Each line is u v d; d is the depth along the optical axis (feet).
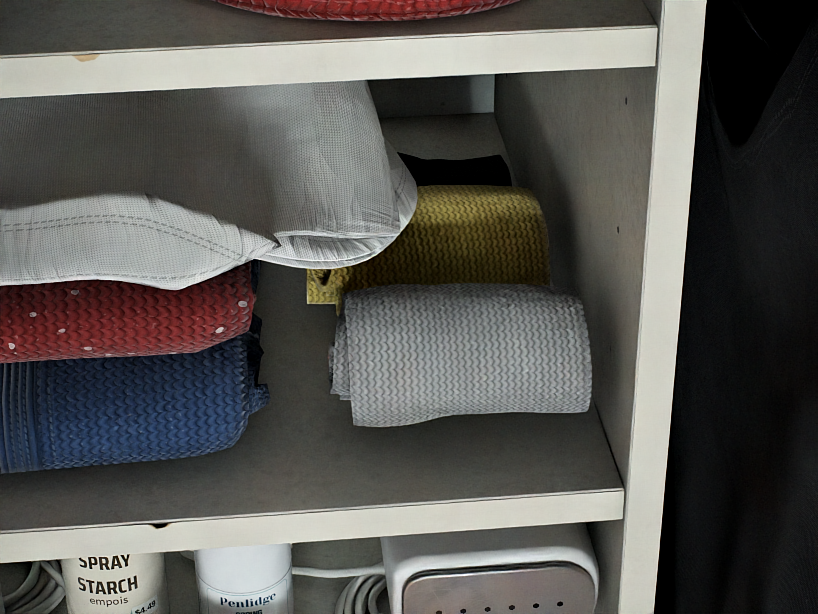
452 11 2.331
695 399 3.190
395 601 2.874
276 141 2.817
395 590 2.862
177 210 2.550
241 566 3.578
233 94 2.915
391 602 2.899
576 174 2.963
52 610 4.066
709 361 3.116
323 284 3.031
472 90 3.848
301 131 2.818
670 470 3.719
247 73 2.297
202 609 3.698
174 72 2.286
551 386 2.699
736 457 2.996
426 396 2.696
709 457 3.138
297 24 2.334
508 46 2.317
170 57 2.274
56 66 2.264
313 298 3.131
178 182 2.674
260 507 2.683
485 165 3.471
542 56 2.330
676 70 2.347
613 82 2.628
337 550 4.248
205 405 2.709
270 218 2.626
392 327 2.676
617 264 2.678
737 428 2.990
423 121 3.835
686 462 3.256
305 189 2.719
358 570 4.104
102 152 2.759
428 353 2.678
